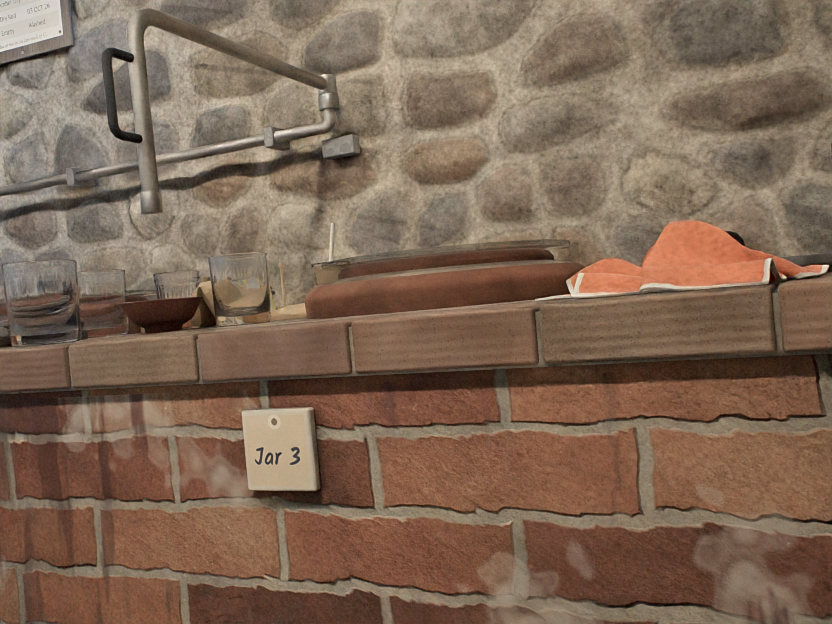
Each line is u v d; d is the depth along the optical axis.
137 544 0.873
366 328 0.728
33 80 2.151
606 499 0.655
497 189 1.613
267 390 0.791
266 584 0.803
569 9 1.553
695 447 0.624
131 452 0.870
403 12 1.686
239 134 1.880
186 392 0.835
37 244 2.180
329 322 0.757
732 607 0.618
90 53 2.052
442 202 1.674
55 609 0.929
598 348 0.639
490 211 1.627
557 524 0.673
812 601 0.595
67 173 2.013
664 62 1.483
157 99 1.984
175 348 0.823
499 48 1.614
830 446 0.585
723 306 0.599
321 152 1.792
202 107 1.933
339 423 0.758
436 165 1.666
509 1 1.585
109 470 0.885
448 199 1.669
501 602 0.698
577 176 1.550
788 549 0.600
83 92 2.092
